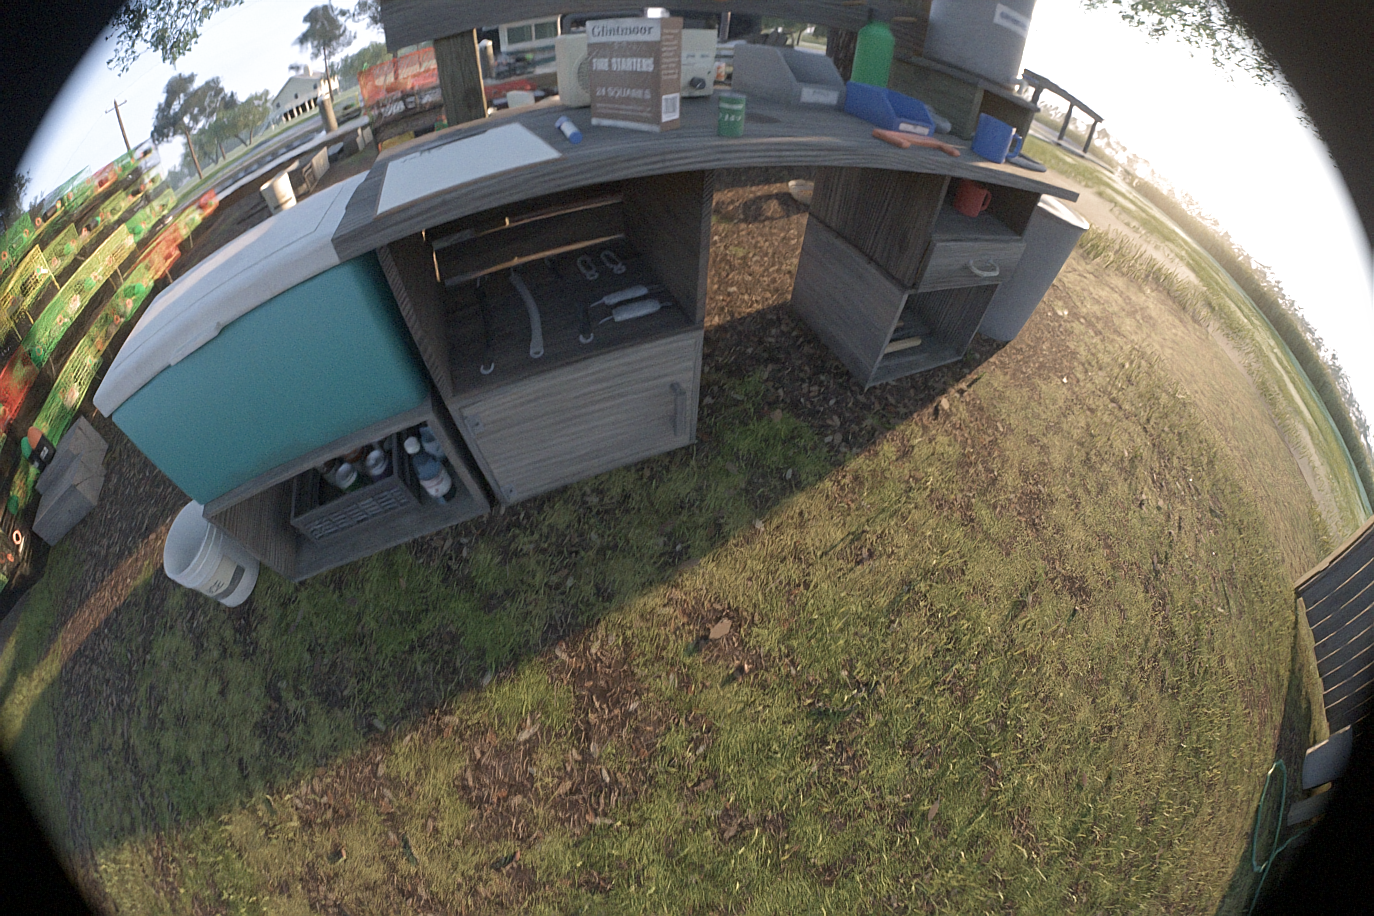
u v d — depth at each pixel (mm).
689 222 692
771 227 1860
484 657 844
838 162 526
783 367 1319
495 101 1905
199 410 476
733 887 602
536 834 650
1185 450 1235
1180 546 965
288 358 528
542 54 5914
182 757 543
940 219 912
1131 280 2333
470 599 912
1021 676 804
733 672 847
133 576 803
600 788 713
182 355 382
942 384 1310
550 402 838
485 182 395
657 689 826
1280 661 568
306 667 779
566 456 985
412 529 984
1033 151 5609
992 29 497
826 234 1164
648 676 840
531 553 979
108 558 812
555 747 753
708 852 645
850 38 1976
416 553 965
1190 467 1180
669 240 800
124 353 348
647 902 583
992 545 998
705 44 567
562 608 912
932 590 937
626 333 820
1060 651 825
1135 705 702
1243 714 537
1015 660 827
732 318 1446
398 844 594
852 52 2053
